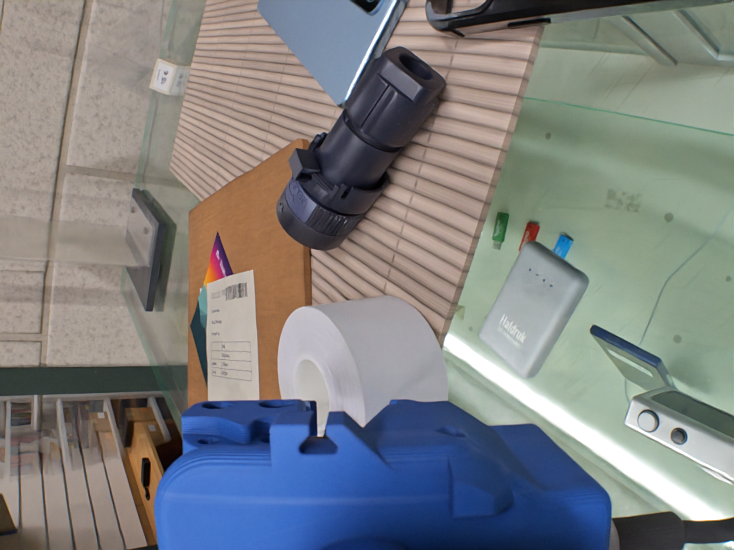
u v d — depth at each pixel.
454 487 0.061
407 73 0.174
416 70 0.191
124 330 0.770
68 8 0.578
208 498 0.064
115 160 0.679
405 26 0.220
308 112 0.284
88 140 0.649
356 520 0.064
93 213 0.686
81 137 0.643
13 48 0.560
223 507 0.064
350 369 0.167
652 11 0.129
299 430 0.064
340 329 0.173
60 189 0.652
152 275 0.528
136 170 0.701
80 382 0.746
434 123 0.201
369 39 0.227
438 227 0.196
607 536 0.065
